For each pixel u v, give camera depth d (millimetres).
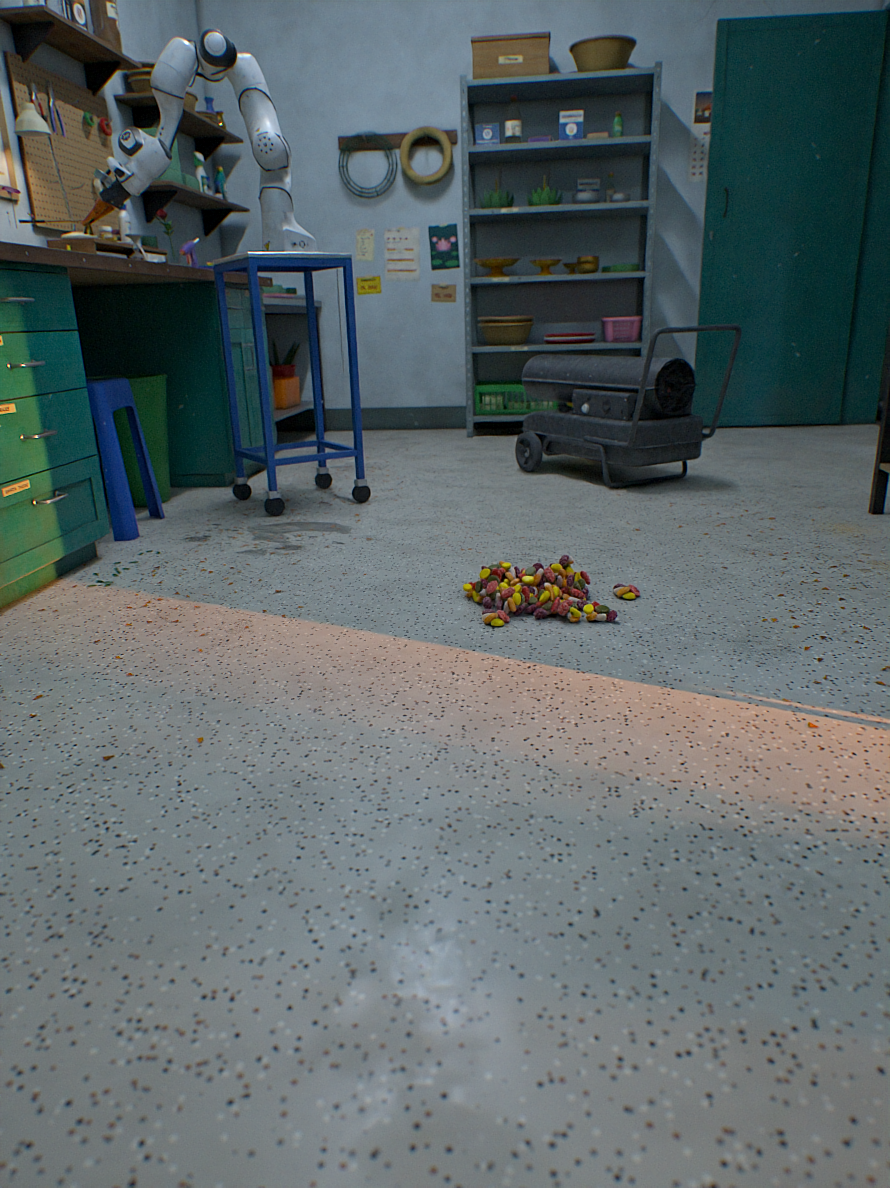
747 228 4486
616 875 1023
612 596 2028
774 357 4688
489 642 1767
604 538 2552
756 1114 714
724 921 940
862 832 1090
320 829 1135
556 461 3916
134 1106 740
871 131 4306
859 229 4454
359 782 1247
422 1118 720
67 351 2281
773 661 1626
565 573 1985
